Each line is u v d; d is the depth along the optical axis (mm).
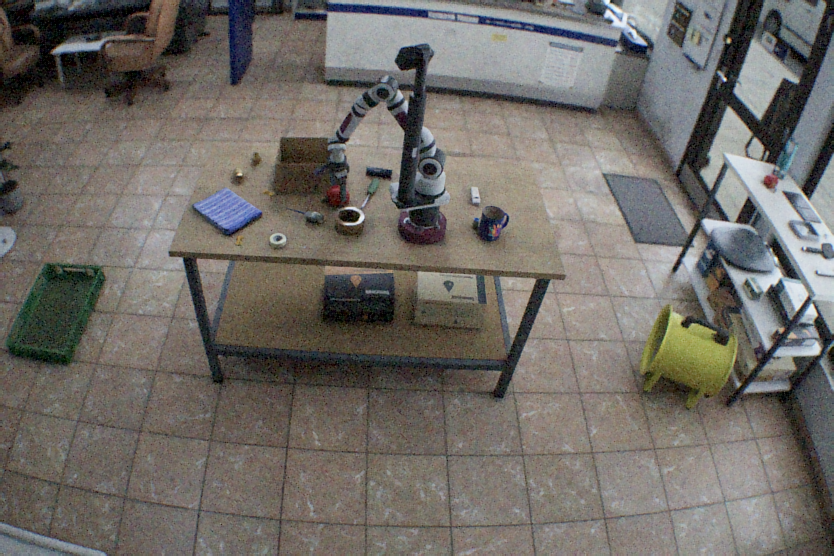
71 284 2763
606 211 3751
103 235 3071
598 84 4572
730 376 2812
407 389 2586
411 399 2549
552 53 4373
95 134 3853
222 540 1961
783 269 2974
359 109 1747
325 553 1989
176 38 4800
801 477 2341
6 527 1703
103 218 3177
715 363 2417
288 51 5102
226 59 4903
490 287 2761
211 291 2866
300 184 2133
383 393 2555
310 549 1993
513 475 2318
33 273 2787
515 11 4109
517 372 2716
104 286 2795
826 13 2235
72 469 2036
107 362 2461
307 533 2040
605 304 3110
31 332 2500
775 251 3067
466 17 4152
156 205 3308
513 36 4272
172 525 1964
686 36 3857
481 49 4362
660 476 2349
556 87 4609
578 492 2276
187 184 3482
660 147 4494
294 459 2267
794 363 2701
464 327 2564
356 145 3970
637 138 4618
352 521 2102
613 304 3117
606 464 2384
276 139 3938
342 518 2106
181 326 2680
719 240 2881
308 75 4734
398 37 4278
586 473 2346
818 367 2478
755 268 2762
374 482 2237
